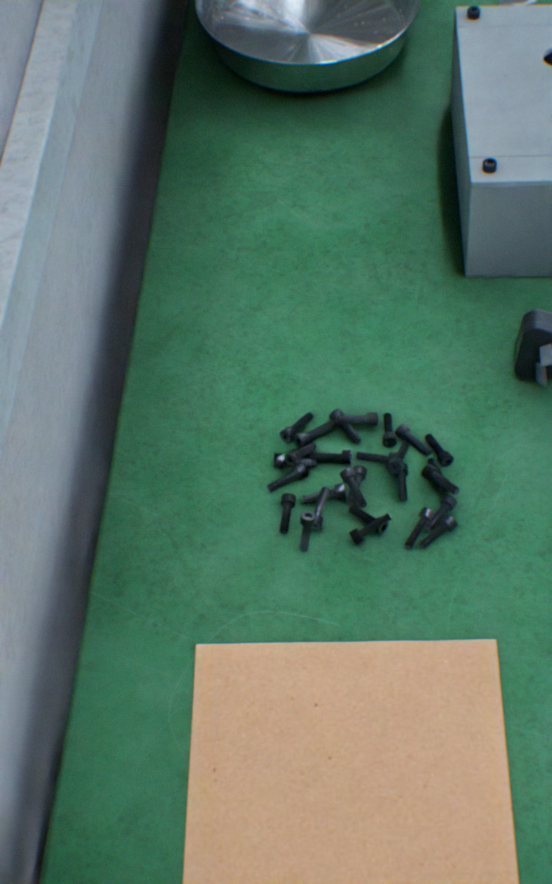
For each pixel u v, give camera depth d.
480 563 0.912
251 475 0.958
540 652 0.874
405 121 1.154
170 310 1.046
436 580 0.906
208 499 0.948
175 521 0.939
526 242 1.032
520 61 1.071
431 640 0.881
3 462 0.802
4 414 0.721
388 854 0.802
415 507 0.939
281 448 0.970
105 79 1.045
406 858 0.801
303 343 1.023
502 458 0.959
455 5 1.238
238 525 0.935
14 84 0.806
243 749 0.841
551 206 1.011
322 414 0.985
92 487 1.035
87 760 0.843
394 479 0.952
